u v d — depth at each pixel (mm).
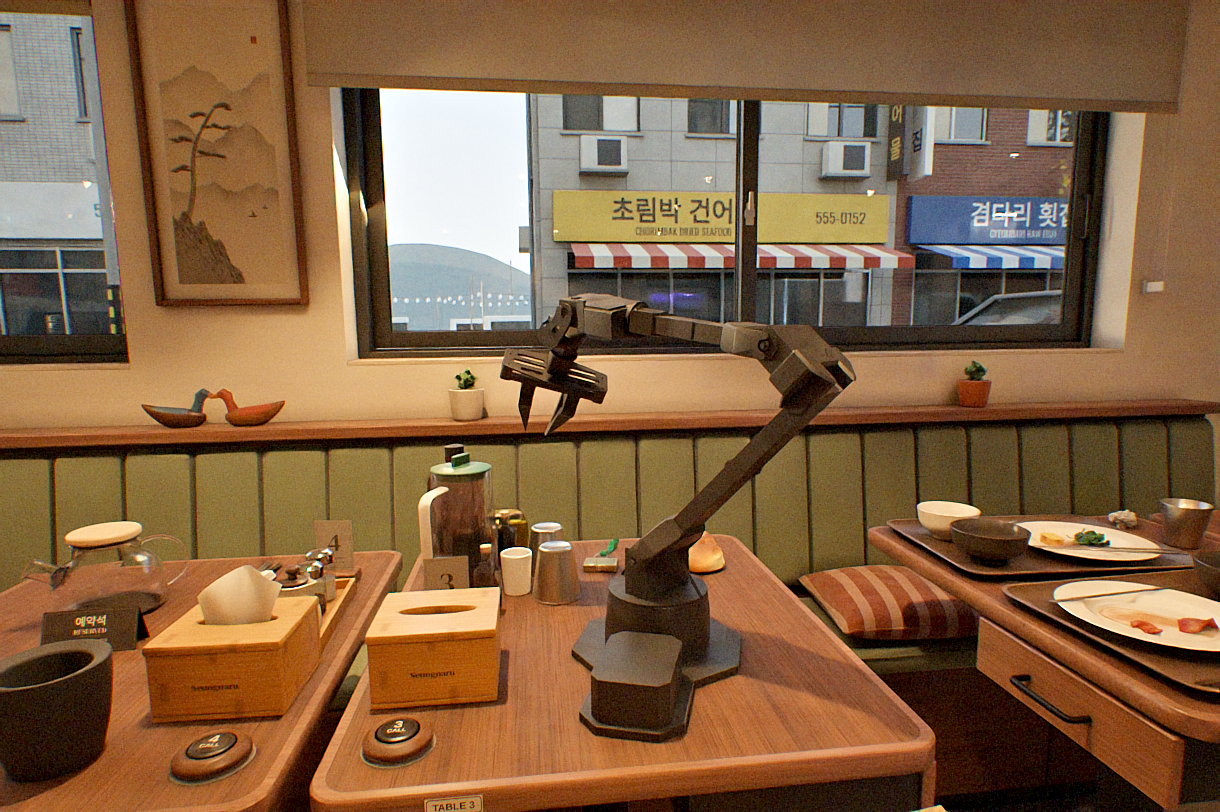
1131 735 762
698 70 1636
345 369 1688
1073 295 2052
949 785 1532
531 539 1116
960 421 1830
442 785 604
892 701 732
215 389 1656
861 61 1684
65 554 1529
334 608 940
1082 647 850
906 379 1877
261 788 602
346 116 1721
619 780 614
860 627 1433
